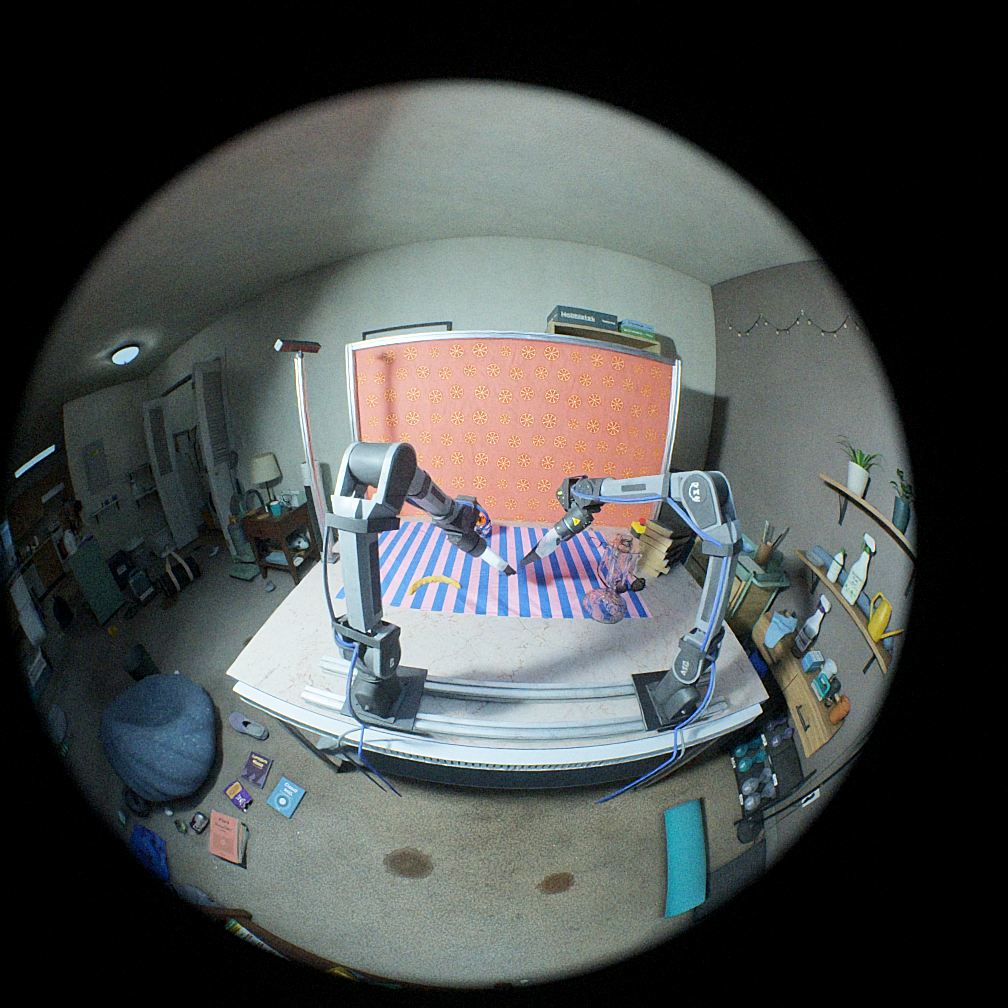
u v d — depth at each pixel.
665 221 0.452
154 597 1.663
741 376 0.917
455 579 0.843
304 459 1.972
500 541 1.045
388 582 0.831
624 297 1.111
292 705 0.447
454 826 0.678
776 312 0.400
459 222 0.904
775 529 0.822
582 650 0.582
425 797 0.795
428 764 0.772
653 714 0.372
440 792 0.818
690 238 0.478
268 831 0.497
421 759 0.403
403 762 0.774
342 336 1.498
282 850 0.437
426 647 0.613
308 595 0.765
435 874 0.477
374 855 0.530
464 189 0.590
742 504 1.106
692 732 0.335
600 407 0.928
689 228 0.403
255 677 0.487
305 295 1.343
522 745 0.396
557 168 0.349
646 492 0.416
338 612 0.708
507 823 0.679
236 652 1.365
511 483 1.129
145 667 0.831
